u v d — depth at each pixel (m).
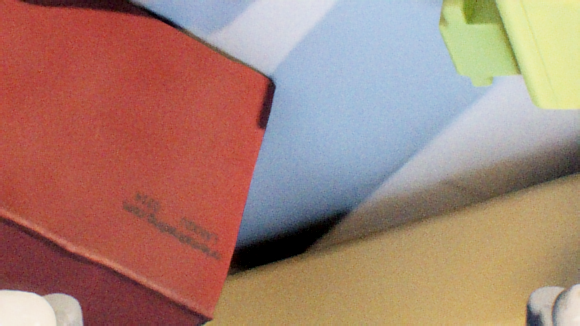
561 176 0.308
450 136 0.306
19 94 0.272
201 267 0.277
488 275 0.291
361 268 0.318
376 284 0.312
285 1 0.285
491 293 0.288
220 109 0.293
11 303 0.133
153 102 0.286
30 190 0.266
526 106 0.293
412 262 0.308
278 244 0.353
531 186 0.298
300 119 0.313
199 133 0.289
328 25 0.287
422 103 0.299
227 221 0.284
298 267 0.333
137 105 0.284
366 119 0.308
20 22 0.277
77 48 0.282
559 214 0.287
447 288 0.297
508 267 0.288
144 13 0.293
